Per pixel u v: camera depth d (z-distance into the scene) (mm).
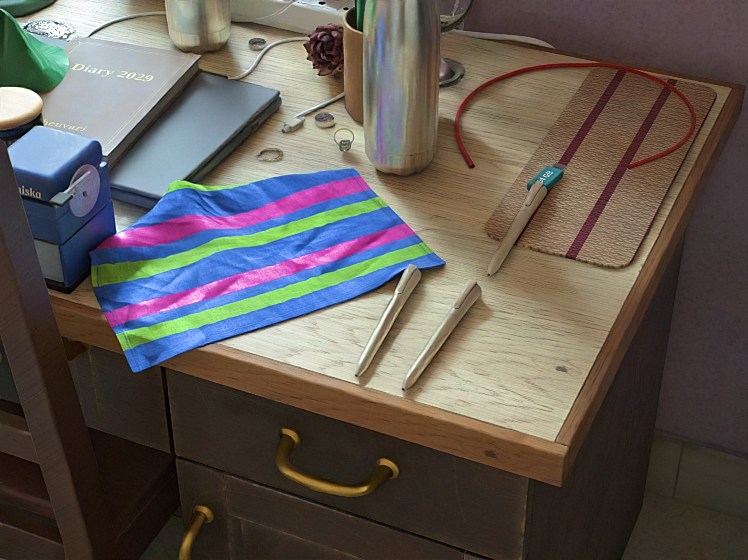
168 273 1180
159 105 1360
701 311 1735
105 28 1565
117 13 1597
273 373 1082
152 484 1322
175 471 1355
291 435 1160
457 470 1106
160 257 1195
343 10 1524
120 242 1181
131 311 1138
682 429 1851
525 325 1125
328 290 1161
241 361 1090
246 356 1094
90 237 1167
